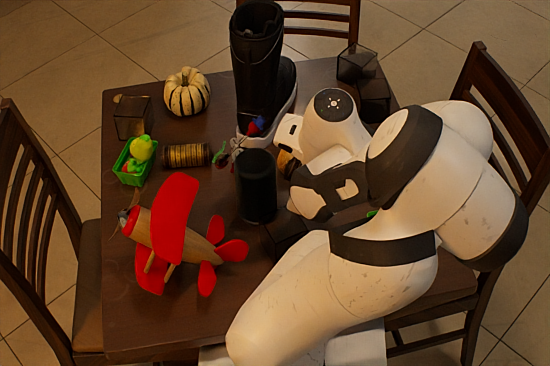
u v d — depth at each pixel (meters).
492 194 0.694
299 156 1.209
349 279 0.741
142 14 3.316
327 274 0.778
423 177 0.680
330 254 0.783
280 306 0.858
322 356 1.034
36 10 3.403
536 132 1.375
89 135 2.720
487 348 2.016
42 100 2.888
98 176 2.561
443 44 3.077
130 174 1.441
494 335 2.048
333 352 1.277
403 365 1.992
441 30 3.156
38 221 1.554
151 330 1.240
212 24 3.228
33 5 3.440
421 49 3.052
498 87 1.510
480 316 1.732
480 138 0.770
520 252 2.258
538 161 1.364
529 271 2.203
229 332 0.900
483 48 1.555
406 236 0.708
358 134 1.076
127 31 3.218
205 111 1.649
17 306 2.167
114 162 1.540
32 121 2.795
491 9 3.285
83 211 2.443
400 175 0.682
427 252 0.707
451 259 1.328
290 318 0.850
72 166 2.602
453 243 0.716
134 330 1.240
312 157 1.178
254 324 0.876
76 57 3.092
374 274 0.710
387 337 2.059
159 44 3.131
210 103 1.669
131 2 3.400
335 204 0.993
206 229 1.399
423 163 0.673
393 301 0.721
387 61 2.993
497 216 0.696
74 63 3.061
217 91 1.699
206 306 1.273
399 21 3.210
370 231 0.733
